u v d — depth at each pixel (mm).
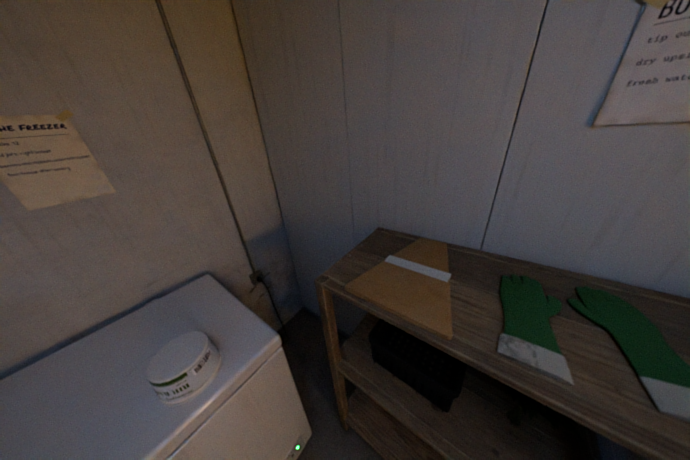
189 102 941
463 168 658
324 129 935
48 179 685
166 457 486
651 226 472
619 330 409
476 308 498
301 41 829
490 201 649
